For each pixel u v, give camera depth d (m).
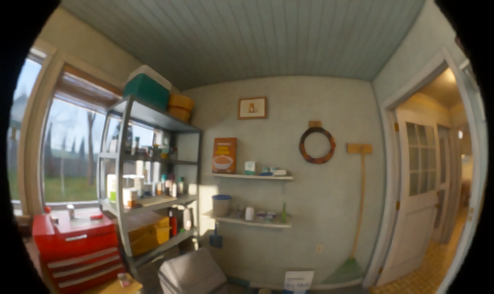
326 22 0.624
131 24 0.533
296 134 1.287
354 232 1.026
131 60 0.877
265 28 0.789
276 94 1.377
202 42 0.922
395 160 0.884
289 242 1.182
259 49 1.025
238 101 1.471
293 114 1.313
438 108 0.713
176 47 0.932
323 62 1.068
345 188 1.115
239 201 1.348
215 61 1.186
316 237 1.124
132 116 0.991
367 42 0.650
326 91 1.250
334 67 1.098
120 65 0.778
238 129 1.433
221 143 1.330
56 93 0.270
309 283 0.947
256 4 0.580
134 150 0.820
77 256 0.212
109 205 0.624
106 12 0.295
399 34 0.384
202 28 0.773
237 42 0.948
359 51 0.784
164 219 0.998
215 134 1.491
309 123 1.254
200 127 1.550
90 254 0.295
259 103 1.394
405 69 0.531
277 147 1.318
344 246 1.031
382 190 0.997
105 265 0.358
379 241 0.865
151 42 0.798
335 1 0.424
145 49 0.856
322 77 1.273
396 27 0.347
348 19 0.525
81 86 0.488
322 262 1.063
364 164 1.026
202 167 1.487
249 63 1.223
